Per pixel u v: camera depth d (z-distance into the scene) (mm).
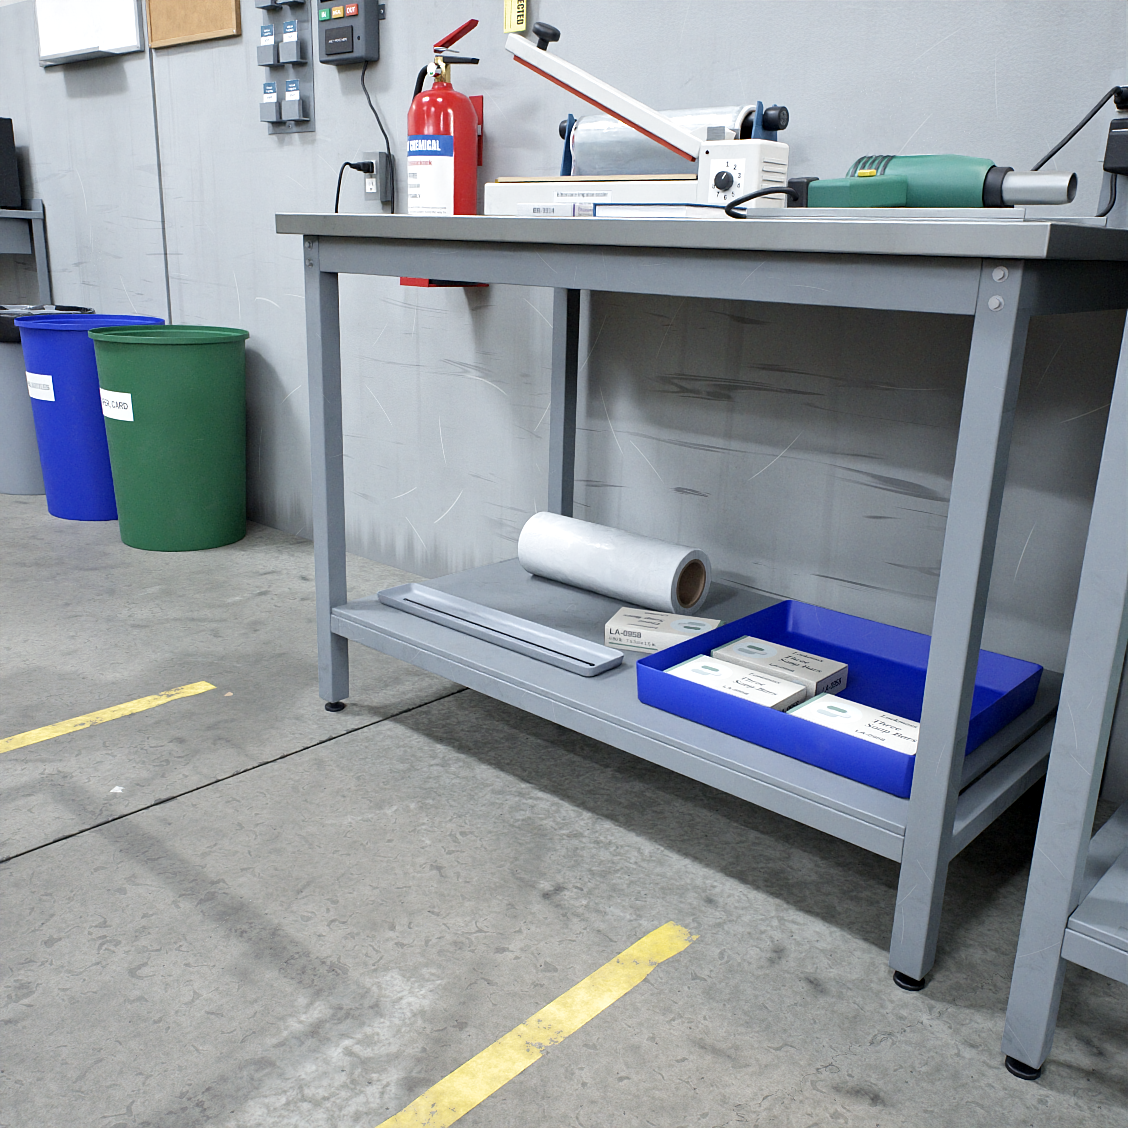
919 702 1581
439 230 1509
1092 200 1597
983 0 1644
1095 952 1073
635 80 2076
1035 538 1744
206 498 2919
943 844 1226
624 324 2203
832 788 1329
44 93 3594
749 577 2120
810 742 1374
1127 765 1718
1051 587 1742
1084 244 1064
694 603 1929
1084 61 1571
